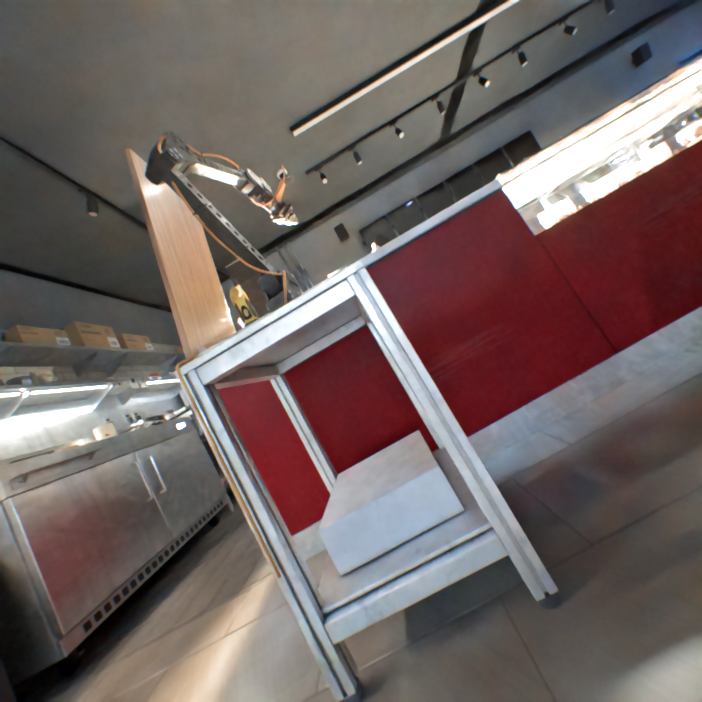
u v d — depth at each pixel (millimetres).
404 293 1044
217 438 533
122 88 1749
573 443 813
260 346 532
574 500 627
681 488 524
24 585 1122
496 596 523
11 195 1949
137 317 3606
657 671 336
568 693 358
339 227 4106
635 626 383
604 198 1015
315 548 1002
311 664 598
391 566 518
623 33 3932
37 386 1889
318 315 525
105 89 1713
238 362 534
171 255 1206
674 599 387
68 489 1355
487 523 490
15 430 1900
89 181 2123
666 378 864
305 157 2990
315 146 2928
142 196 1164
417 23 2329
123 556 1415
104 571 1314
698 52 4129
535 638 430
